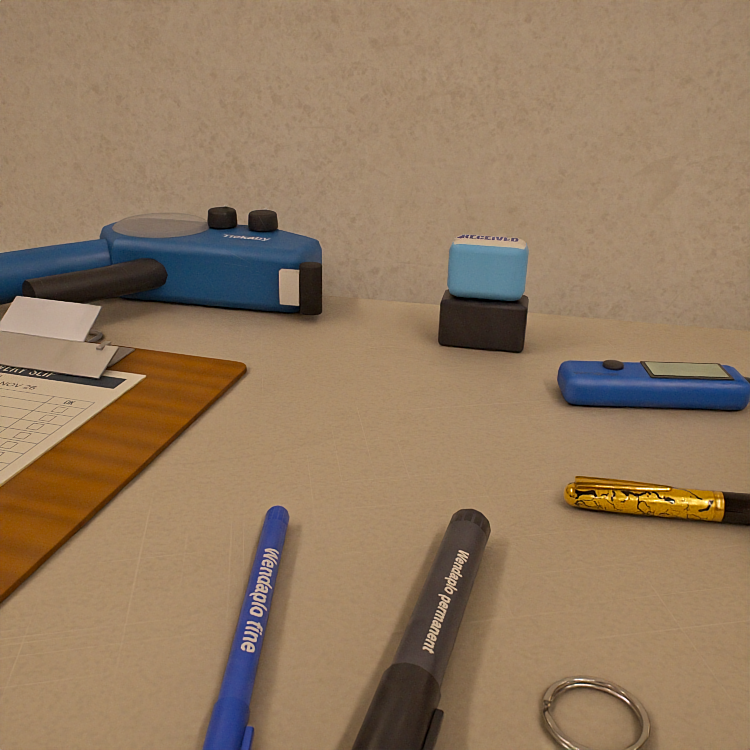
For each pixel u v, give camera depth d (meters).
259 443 0.386
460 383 0.454
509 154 0.570
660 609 0.284
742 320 0.583
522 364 0.481
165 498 0.341
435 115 0.569
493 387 0.450
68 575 0.294
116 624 0.271
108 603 0.280
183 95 0.599
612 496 0.333
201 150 0.612
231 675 0.238
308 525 0.325
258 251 0.536
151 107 0.607
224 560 0.303
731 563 0.309
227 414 0.413
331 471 0.364
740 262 0.568
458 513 0.309
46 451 0.367
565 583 0.296
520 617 0.278
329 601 0.284
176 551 0.308
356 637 0.268
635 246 0.577
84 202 0.648
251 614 0.262
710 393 0.422
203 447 0.381
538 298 0.605
